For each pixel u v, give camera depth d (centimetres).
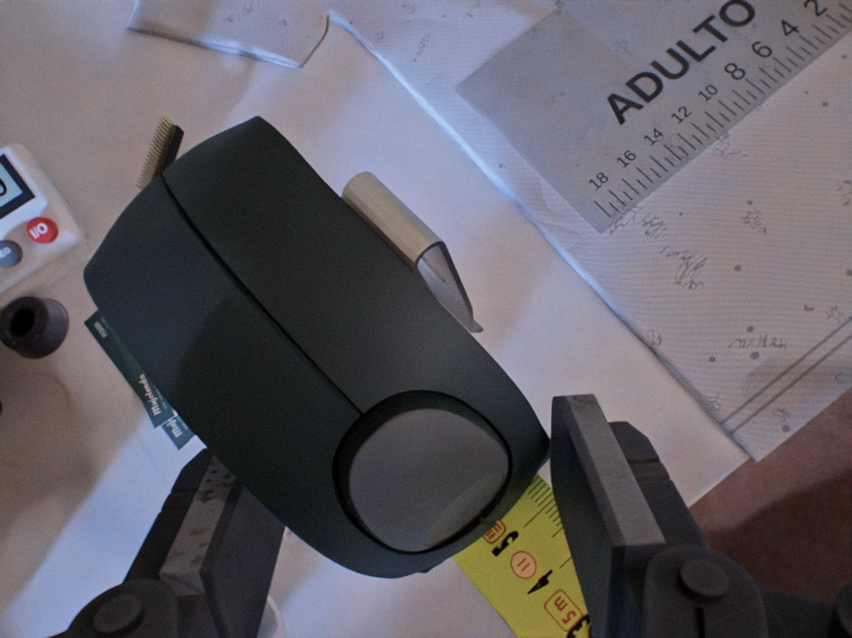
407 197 36.3
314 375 7.6
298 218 8.1
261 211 8.1
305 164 8.5
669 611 6.6
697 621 6.5
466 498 9.0
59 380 36.6
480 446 8.3
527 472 10.4
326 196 8.3
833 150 32.7
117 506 33.8
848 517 98.0
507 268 34.2
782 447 102.3
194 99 40.8
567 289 33.3
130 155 40.4
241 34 40.9
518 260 34.2
